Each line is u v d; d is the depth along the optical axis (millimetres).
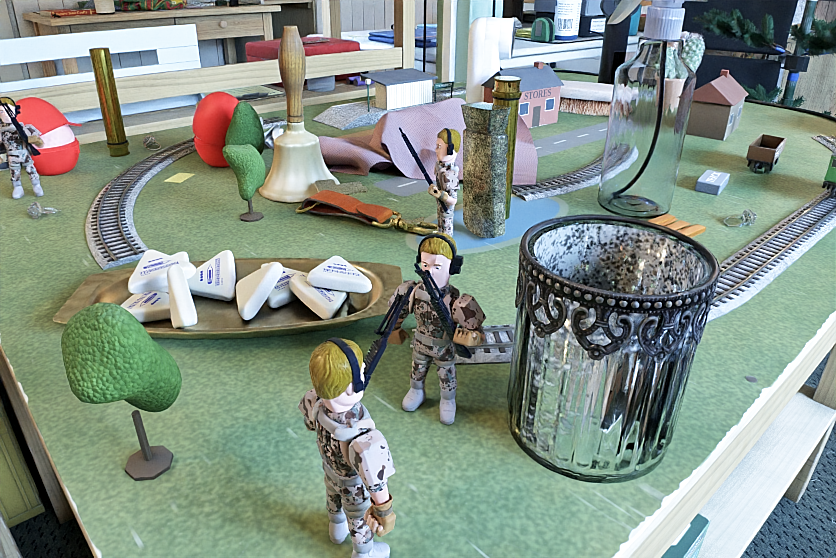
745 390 334
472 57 891
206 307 405
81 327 232
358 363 193
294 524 250
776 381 343
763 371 350
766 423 376
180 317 344
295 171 585
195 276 417
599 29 1855
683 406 322
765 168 689
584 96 937
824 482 1201
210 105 636
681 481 274
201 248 490
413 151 439
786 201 613
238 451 288
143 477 268
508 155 524
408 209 573
